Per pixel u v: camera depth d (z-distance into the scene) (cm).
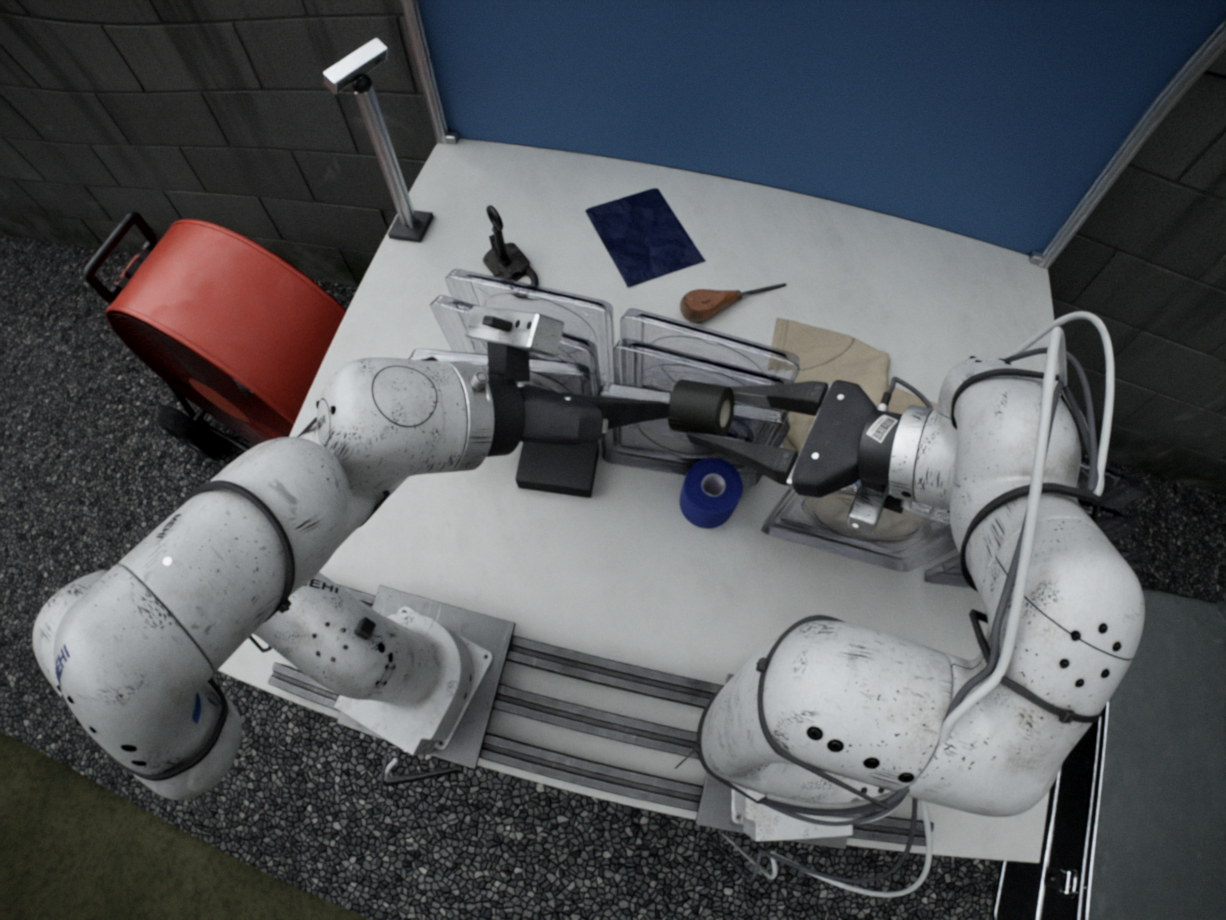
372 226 165.0
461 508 88.2
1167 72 68.0
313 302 116.5
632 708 78.4
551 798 141.3
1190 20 62.2
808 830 62.7
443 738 71.2
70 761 138.2
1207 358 122.4
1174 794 106.2
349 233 169.9
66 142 151.1
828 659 31.4
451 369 44.5
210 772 32.8
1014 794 28.7
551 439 47.9
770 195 110.0
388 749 144.7
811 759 31.6
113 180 164.5
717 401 61.5
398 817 138.5
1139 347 128.2
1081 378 37.4
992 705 29.1
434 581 84.3
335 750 144.1
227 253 109.3
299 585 35.7
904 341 98.7
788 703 31.6
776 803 45.5
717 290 98.6
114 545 162.5
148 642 26.7
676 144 107.3
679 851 136.6
